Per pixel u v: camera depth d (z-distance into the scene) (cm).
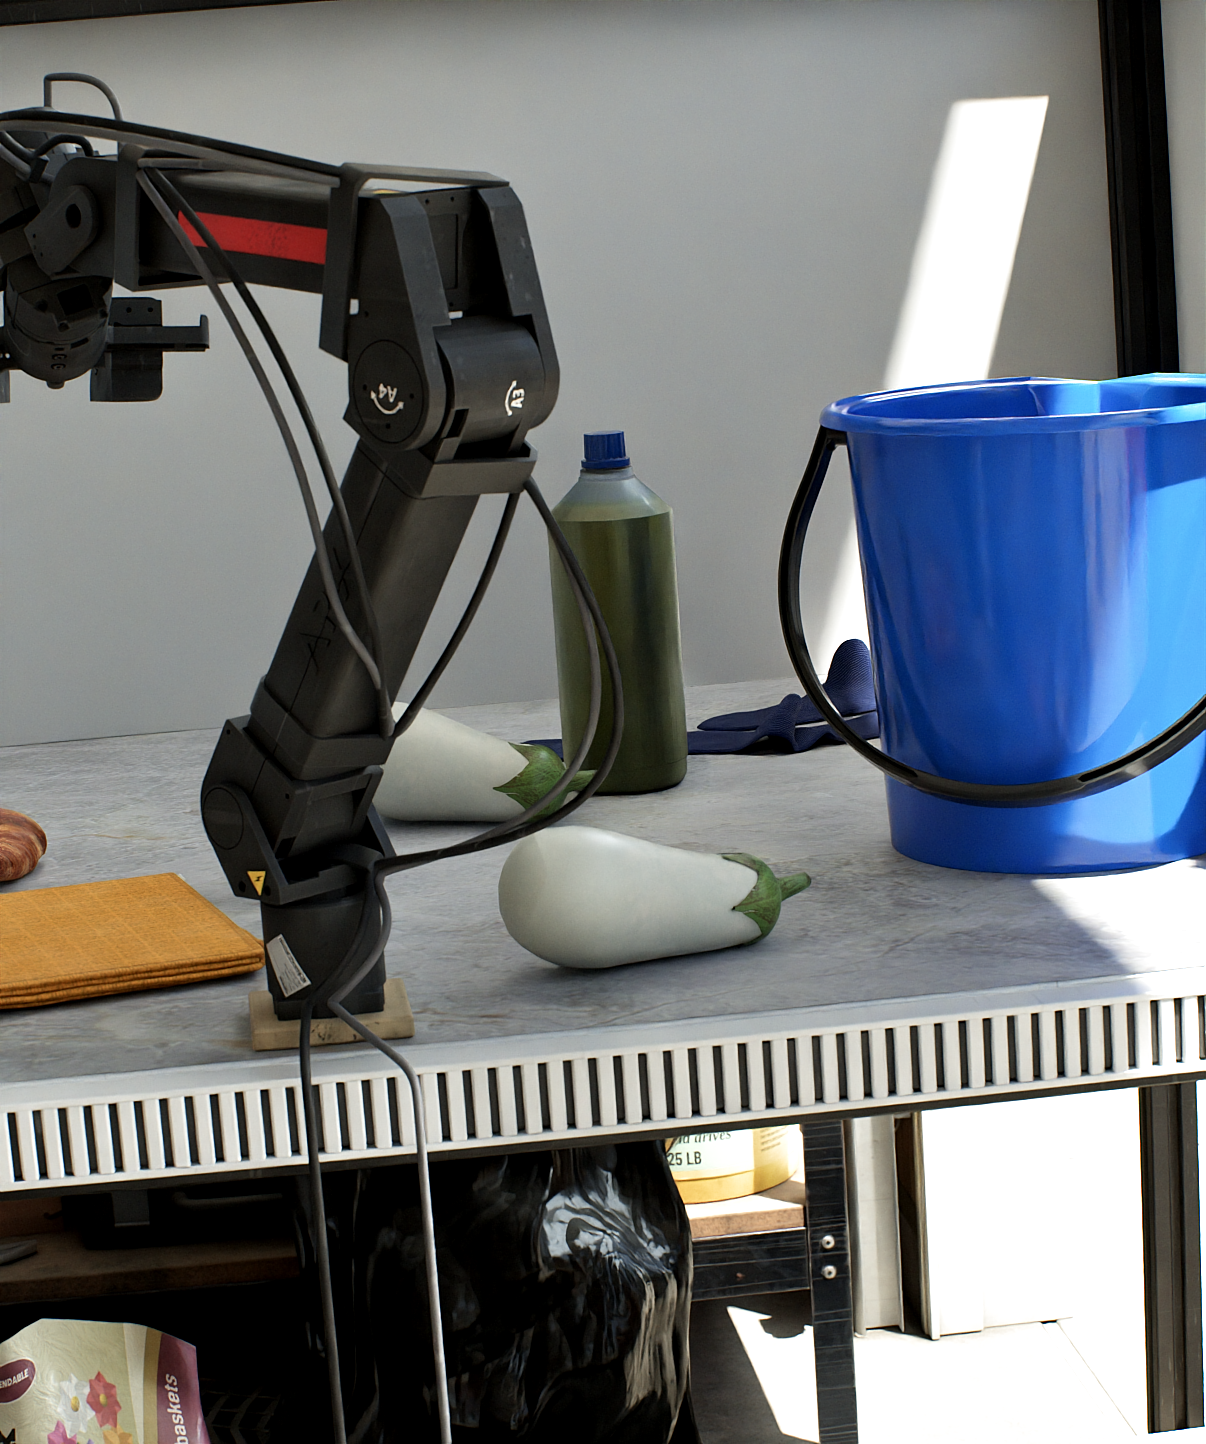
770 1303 388.4
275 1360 380.5
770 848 213.7
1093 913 191.8
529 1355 306.9
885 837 214.5
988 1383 359.5
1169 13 261.9
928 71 266.6
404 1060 170.0
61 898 204.9
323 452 162.6
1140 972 178.9
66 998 186.7
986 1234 373.7
